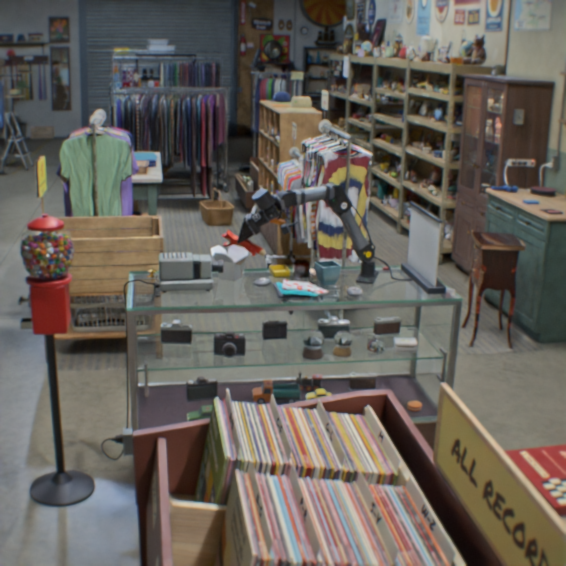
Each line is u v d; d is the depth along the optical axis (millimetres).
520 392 4618
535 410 4386
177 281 3202
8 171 11925
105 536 3182
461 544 1642
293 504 1647
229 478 1794
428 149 7635
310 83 16625
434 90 7355
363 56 9834
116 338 5328
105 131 5494
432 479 1821
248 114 16643
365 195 4999
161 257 3208
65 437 3982
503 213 5815
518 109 5938
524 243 5492
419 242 3429
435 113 7533
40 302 3163
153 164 6799
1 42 15134
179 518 1770
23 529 3200
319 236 5041
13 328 5460
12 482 3548
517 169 6131
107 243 4715
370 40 10612
